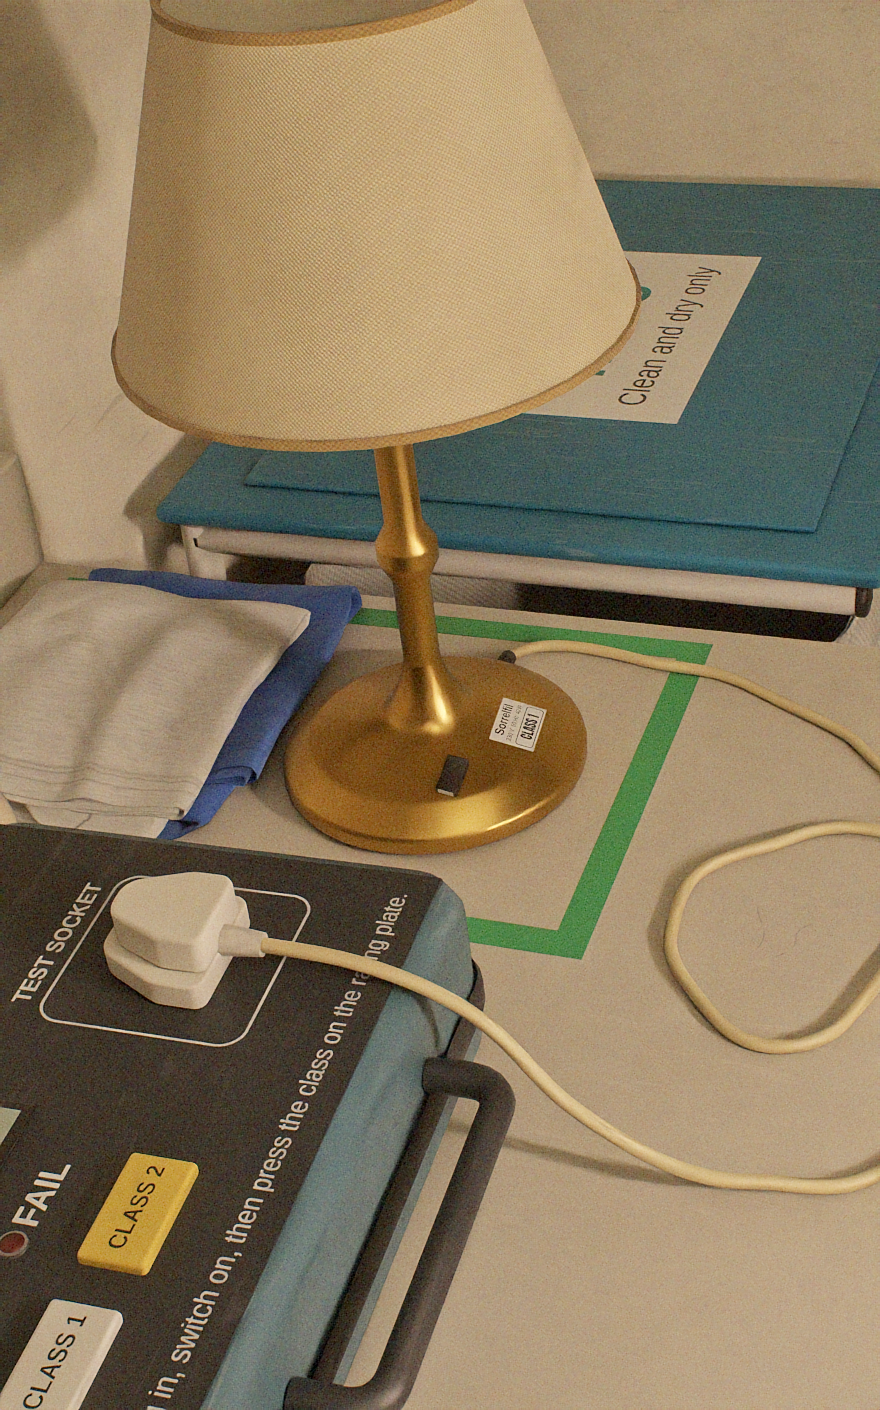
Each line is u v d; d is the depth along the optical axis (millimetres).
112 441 1297
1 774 1010
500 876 932
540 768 960
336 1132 697
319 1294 674
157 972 751
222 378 789
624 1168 789
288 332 772
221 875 766
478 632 1090
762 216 1525
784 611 1742
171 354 803
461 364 778
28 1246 669
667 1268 749
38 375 1208
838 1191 764
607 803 965
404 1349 658
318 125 745
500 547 1213
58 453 1238
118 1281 654
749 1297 736
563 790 961
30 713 1034
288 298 768
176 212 783
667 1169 760
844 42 1584
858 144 1627
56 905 804
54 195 1202
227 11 851
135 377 829
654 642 1065
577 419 1308
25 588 1174
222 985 758
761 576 1166
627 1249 758
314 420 781
